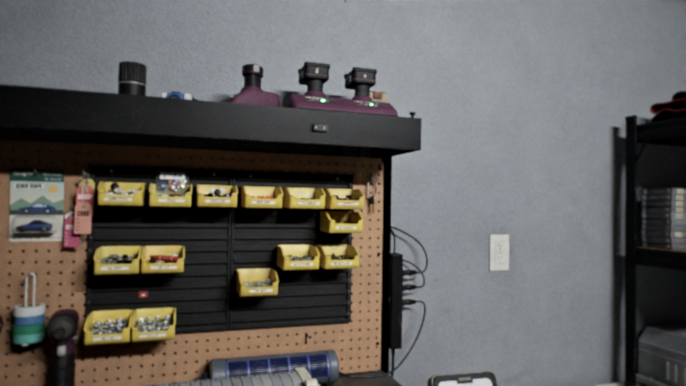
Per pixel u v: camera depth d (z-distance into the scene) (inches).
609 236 67.03
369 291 53.51
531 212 62.99
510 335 61.63
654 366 63.95
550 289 63.72
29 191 43.24
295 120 43.37
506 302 61.53
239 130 41.79
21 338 40.78
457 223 59.50
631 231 63.71
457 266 59.39
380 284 53.94
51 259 43.87
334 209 52.28
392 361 53.94
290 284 50.32
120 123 38.84
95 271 41.21
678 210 60.96
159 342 46.61
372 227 53.76
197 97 50.10
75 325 40.98
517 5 62.89
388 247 53.82
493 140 61.36
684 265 57.14
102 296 45.02
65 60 46.33
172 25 49.45
